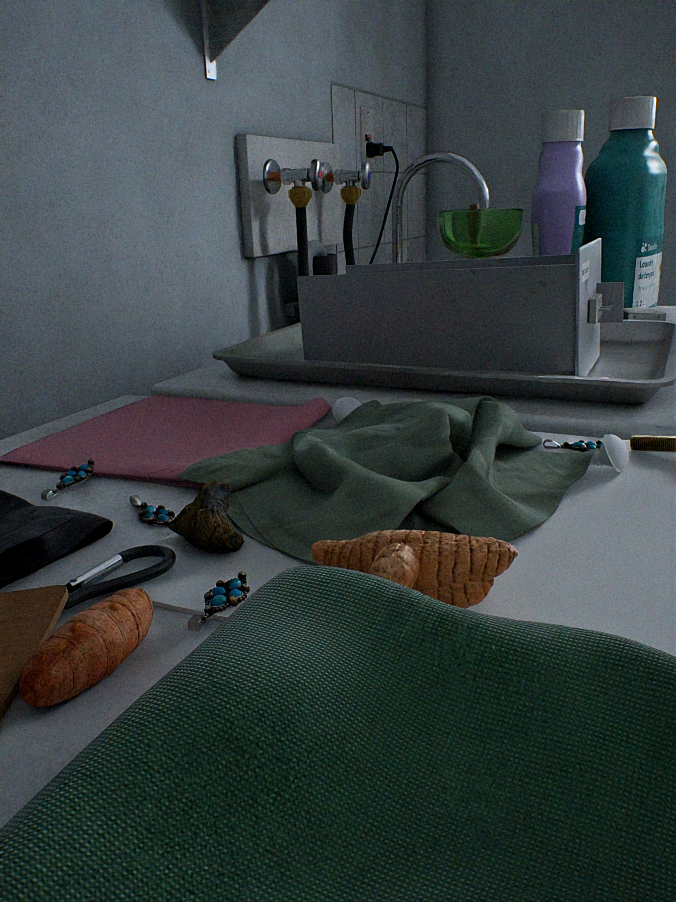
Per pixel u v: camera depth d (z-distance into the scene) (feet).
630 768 0.681
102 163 2.980
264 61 3.967
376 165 5.415
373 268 2.911
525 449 1.777
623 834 0.646
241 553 1.312
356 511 1.345
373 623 0.831
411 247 6.241
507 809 0.680
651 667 0.734
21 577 1.262
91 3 2.846
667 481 1.567
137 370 3.291
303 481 1.597
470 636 0.792
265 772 0.682
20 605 1.127
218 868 0.622
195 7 3.407
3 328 2.628
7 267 2.618
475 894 0.608
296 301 4.532
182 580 1.225
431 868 0.632
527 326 2.334
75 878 0.586
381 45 5.310
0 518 1.446
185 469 1.661
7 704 0.935
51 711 0.931
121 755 0.679
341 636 0.816
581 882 0.615
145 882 0.602
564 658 0.766
